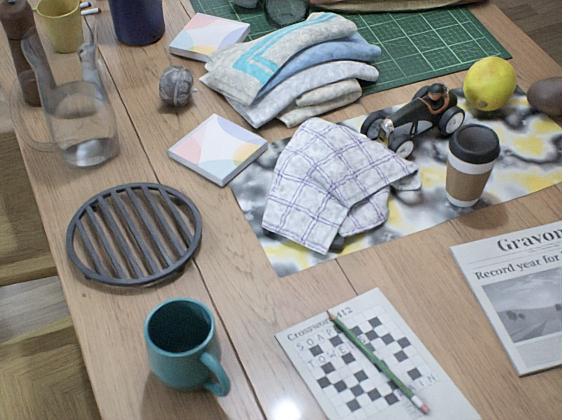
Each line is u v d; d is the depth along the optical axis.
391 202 1.068
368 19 1.344
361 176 1.046
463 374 0.896
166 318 0.881
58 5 1.293
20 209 1.490
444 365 0.904
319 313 0.954
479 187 1.023
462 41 1.299
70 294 0.980
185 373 0.837
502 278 0.976
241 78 1.177
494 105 1.149
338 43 1.208
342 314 0.948
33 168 1.126
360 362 0.904
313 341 0.924
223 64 1.217
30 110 1.209
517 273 0.981
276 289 0.979
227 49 1.252
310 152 1.049
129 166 1.126
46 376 1.253
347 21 1.225
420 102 1.110
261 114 1.155
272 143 1.150
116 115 1.198
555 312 0.942
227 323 0.947
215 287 0.983
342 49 1.191
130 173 1.116
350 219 1.028
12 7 1.096
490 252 1.004
